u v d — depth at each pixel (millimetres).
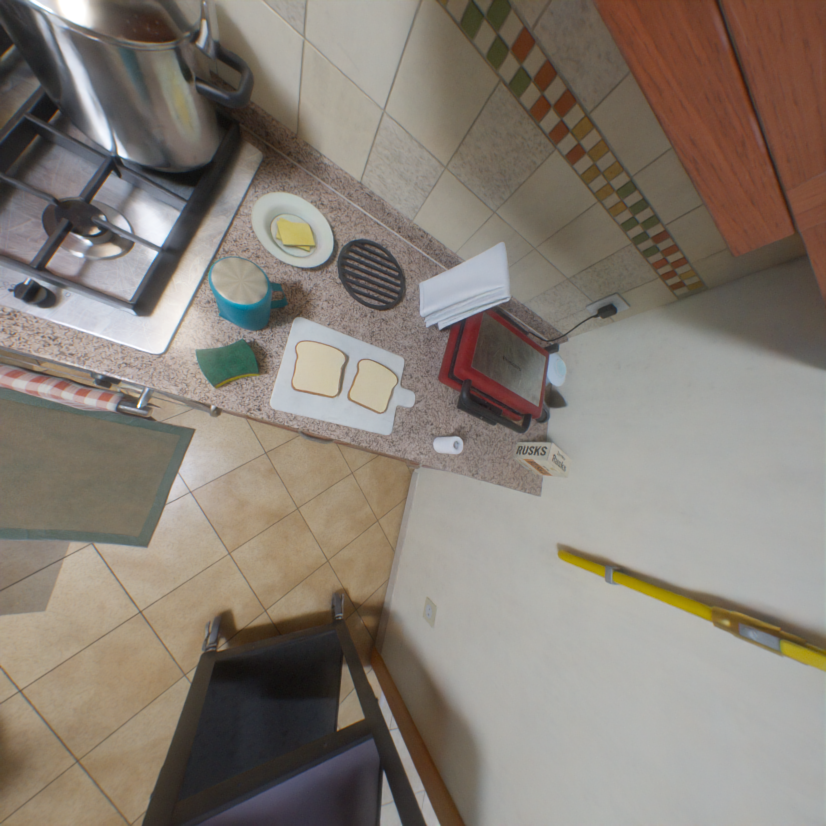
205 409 821
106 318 411
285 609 1247
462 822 766
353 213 650
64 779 887
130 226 436
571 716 633
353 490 1466
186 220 455
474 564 1026
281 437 1320
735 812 421
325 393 546
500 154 499
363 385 589
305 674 1092
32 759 861
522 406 707
